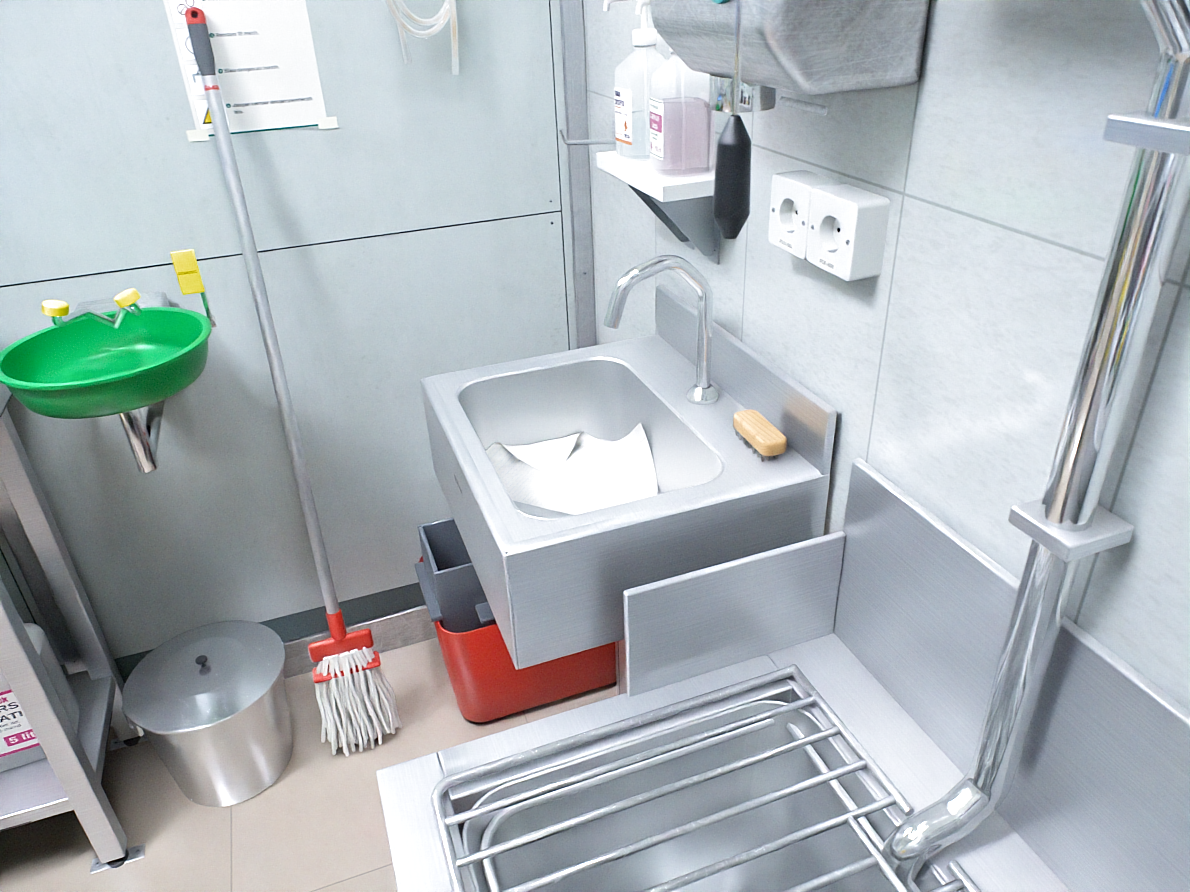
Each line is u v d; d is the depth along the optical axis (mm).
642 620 973
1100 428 614
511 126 1586
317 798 1679
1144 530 666
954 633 876
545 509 1266
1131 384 600
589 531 968
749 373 1176
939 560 874
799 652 1079
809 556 1022
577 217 1699
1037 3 659
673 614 986
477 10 1477
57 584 1592
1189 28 483
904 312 880
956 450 849
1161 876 692
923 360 867
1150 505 657
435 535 1800
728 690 1008
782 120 1015
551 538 958
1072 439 629
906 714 985
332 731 1725
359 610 1958
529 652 1017
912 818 829
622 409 1389
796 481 1044
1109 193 635
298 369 1654
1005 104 707
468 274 1686
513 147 1604
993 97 717
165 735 1536
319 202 1529
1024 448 765
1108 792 726
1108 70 616
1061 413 718
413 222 1603
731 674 1051
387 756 1761
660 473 1277
